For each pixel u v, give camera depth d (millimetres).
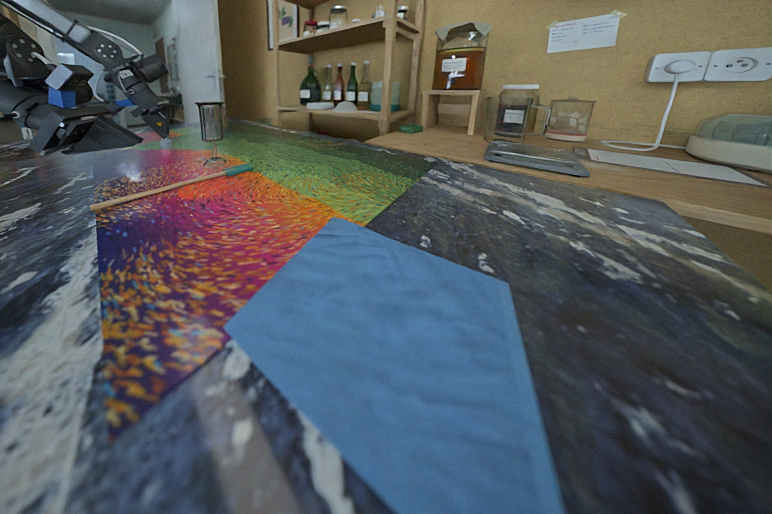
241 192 357
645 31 659
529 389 124
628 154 565
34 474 97
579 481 95
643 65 669
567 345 146
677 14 620
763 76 536
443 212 302
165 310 167
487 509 88
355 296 178
